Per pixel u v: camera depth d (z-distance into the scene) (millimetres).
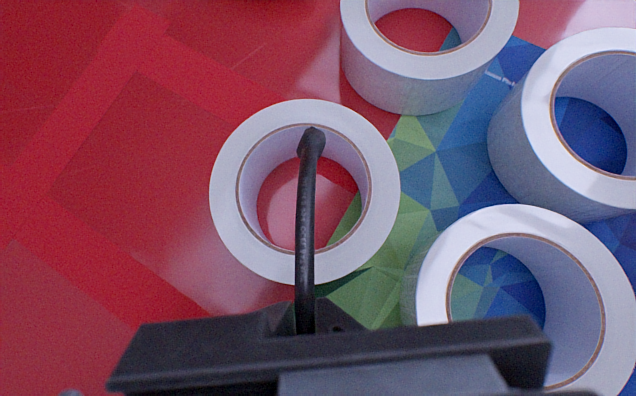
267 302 244
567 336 203
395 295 239
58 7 309
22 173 278
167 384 70
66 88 291
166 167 270
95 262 259
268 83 279
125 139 278
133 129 279
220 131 273
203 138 273
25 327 253
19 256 264
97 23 302
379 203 203
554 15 274
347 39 233
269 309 115
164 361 72
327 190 258
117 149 277
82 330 249
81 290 255
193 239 257
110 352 245
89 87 290
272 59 283
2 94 294
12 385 245
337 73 277
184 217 261
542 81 212
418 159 257
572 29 271
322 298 126
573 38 216
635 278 230
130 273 255
